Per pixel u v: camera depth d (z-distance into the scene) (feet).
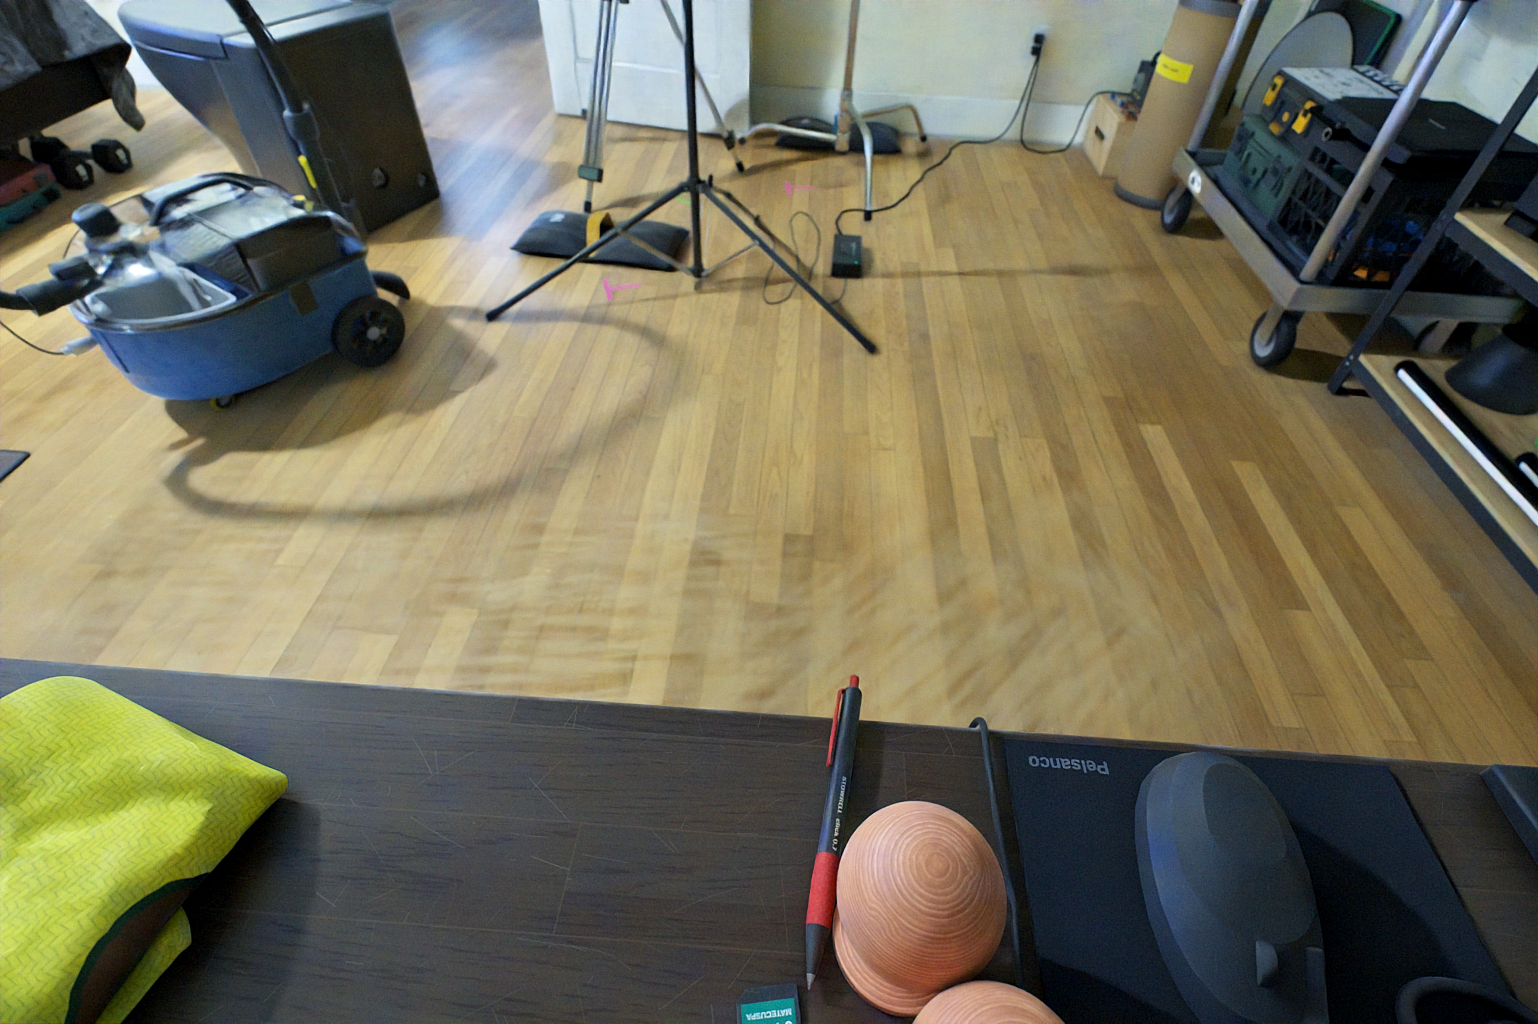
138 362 4.912
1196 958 0.960
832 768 1.180
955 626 4.360
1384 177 5.387
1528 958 1.048
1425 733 3.988
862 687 4.050
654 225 7.351
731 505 4.987
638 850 1.103
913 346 6.426
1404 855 1.132
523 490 5.010
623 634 4.230
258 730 1.211
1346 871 1.112
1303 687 4.161
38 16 7.246
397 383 5.780
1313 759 1.248
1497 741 3.972
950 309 6.885
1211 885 0.985
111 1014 0.918
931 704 3.993
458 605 4.327
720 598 4.437
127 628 4.130
